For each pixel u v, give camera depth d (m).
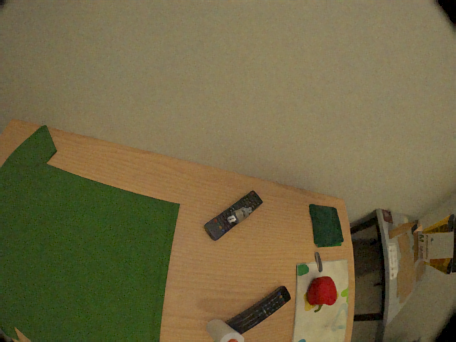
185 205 0.399
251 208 0.420
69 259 0.235
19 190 0.238
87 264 0.248
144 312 0.238
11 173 0.239
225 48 0.220
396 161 0.358
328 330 0.278
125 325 0.206
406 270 0.484
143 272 0.285
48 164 0.316
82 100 0.301
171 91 0.293
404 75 0.157
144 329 0.215
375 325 0.855
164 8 0.163
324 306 0.326
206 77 0.266
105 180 0.365
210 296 0.300
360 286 1.176
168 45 0.217
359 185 0.495
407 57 0.125
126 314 0.222
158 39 0.207
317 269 0.390
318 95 0.263
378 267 1.376
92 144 0.400
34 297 0.132
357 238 1.338
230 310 0.290
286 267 0.379
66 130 0.388
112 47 0.208
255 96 0.289
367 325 0.869
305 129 0.335
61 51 0.185
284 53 0.213
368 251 1.472
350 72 0.207
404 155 0.328
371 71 0.189
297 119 0.317
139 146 0.435
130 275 0.272
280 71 0.240
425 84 0.137
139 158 0.427
